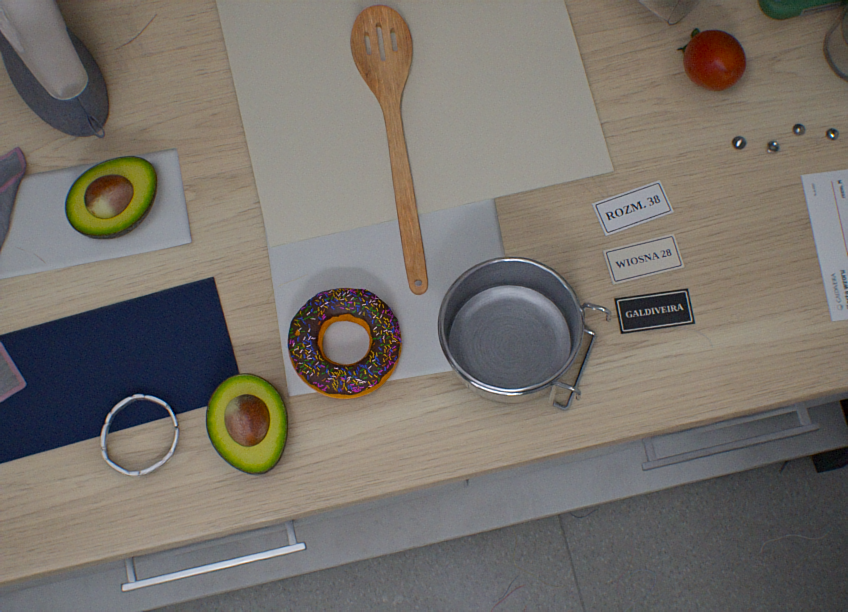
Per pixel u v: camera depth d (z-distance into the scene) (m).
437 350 1.404
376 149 1.459
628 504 2.166
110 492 1.369
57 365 1.401
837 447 1.970
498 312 1.412
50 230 1.440
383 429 1.384
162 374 1.398
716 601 2.127
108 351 1.405
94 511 1.364
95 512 1.364
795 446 1.966
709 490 2.171
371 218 1.439
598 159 1.455
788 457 1.962
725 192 1.447
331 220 1.439
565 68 1.482
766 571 2.138
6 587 1.510
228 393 1.353
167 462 1.376
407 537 1.935
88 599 1.915
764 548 2.148
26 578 1.359
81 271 1.429
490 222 1.439
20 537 1.358
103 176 1.398
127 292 1.422
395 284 1.422
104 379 1.397
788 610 2.123
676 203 1.444
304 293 1.421
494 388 1.321
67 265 1.430
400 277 1.424
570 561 2.144
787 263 1.427
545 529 2.157
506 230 1.438
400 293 1.420
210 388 1.394
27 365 1.401
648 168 1.455
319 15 1.500
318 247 1.433
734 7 1.503
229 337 1.408
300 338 1.375
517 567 2.142
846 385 1.394
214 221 1.442
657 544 2.150
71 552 1.354
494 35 1.492
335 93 1.476
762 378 1.395
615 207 1.443
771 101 1.474
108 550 1.354
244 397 1.337
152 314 1.415
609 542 2.151
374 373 1.369
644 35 1.494
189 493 1.368
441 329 1.339
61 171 1.457
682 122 1.468
